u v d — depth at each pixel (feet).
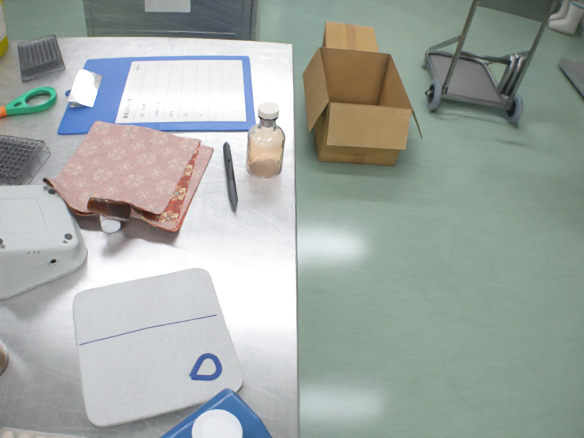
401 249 5.638
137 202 1.968
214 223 1.950
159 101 2.463
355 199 6.126
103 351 1.485
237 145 2.288
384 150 6.419
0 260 1.507
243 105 2.493
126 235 1.867
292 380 1.532
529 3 6.043
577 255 5.836
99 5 4.673
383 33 9.523
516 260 5.681
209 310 1.632
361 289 5.209
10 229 1.584
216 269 1.800
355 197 6.150
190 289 1.681
